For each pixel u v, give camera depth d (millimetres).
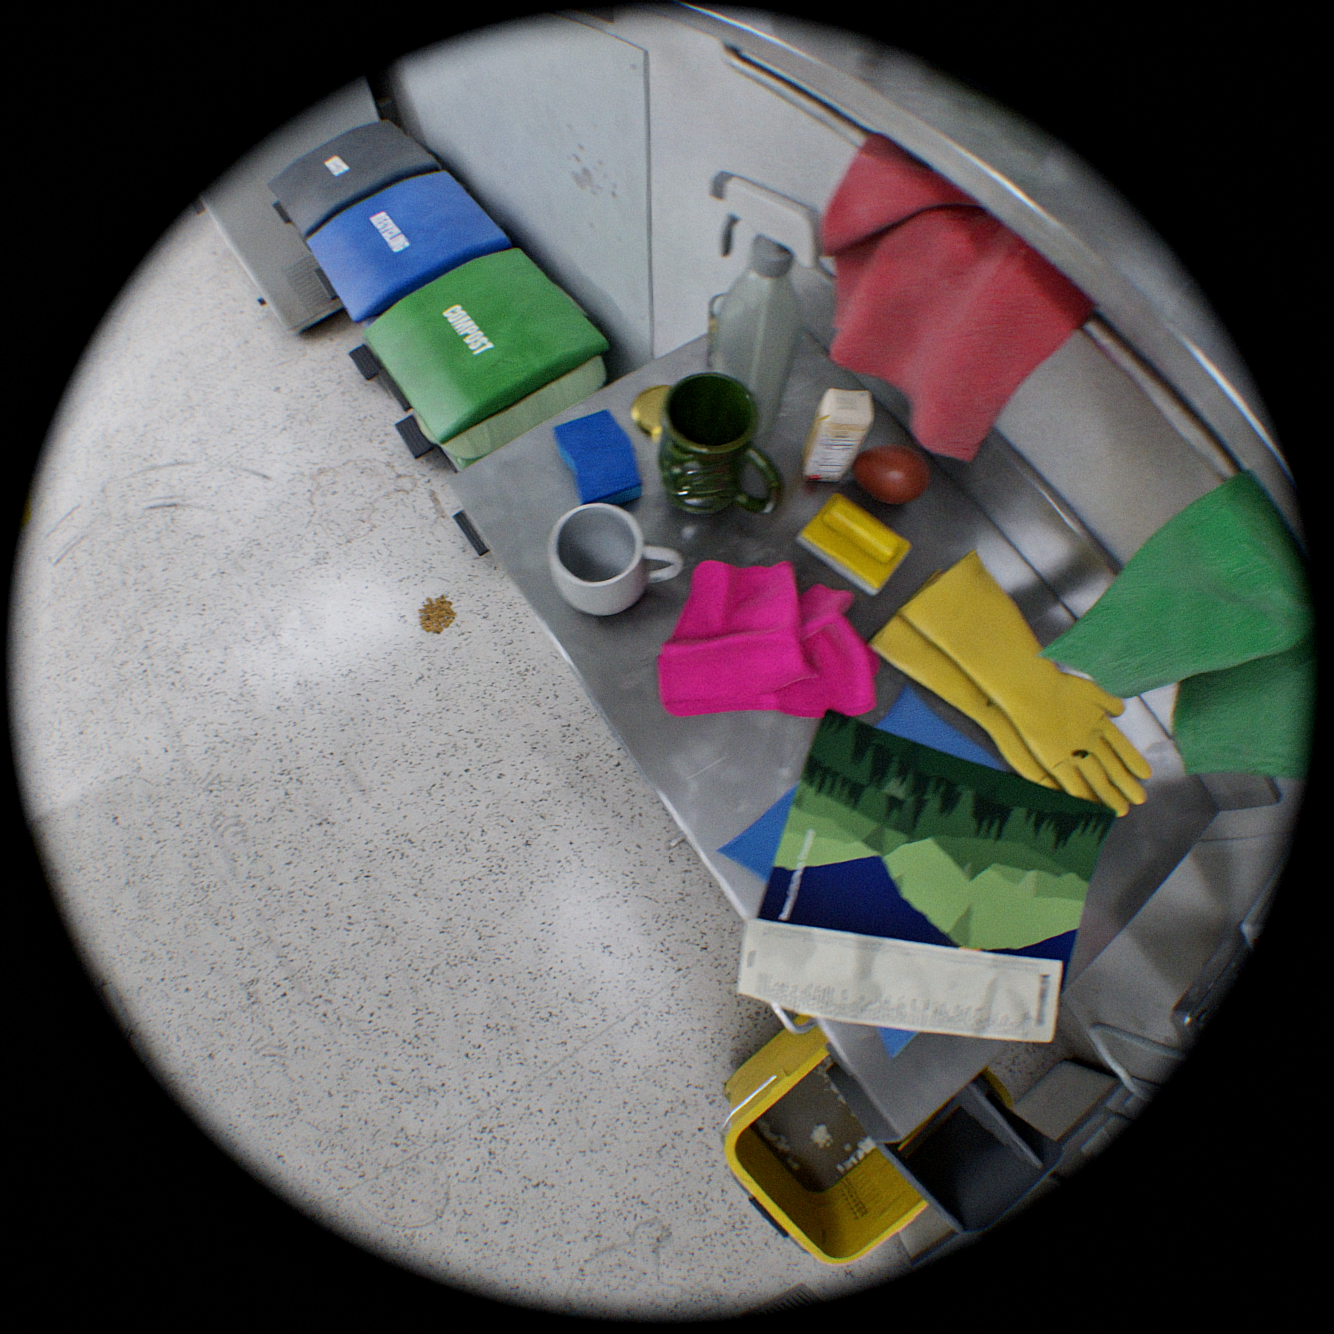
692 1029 1253
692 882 1342
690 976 1285
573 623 565
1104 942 481
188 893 1318
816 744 524
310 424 1700
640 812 1386
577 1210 1138
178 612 1528
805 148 516
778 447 622
